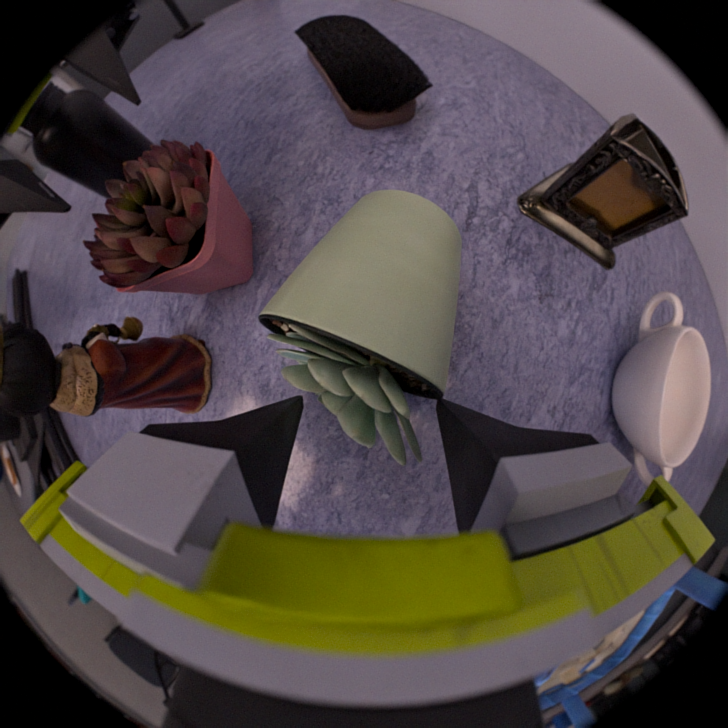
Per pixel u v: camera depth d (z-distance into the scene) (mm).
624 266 153
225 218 119
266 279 168
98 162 100
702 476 149
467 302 162
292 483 172
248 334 170
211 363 172
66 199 179
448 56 150
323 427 169
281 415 87
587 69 98
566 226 147
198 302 171
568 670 76
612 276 154
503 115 153
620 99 98
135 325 119
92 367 77
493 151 156
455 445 85
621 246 152
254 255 168
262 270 168
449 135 157
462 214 160
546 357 161
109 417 181
